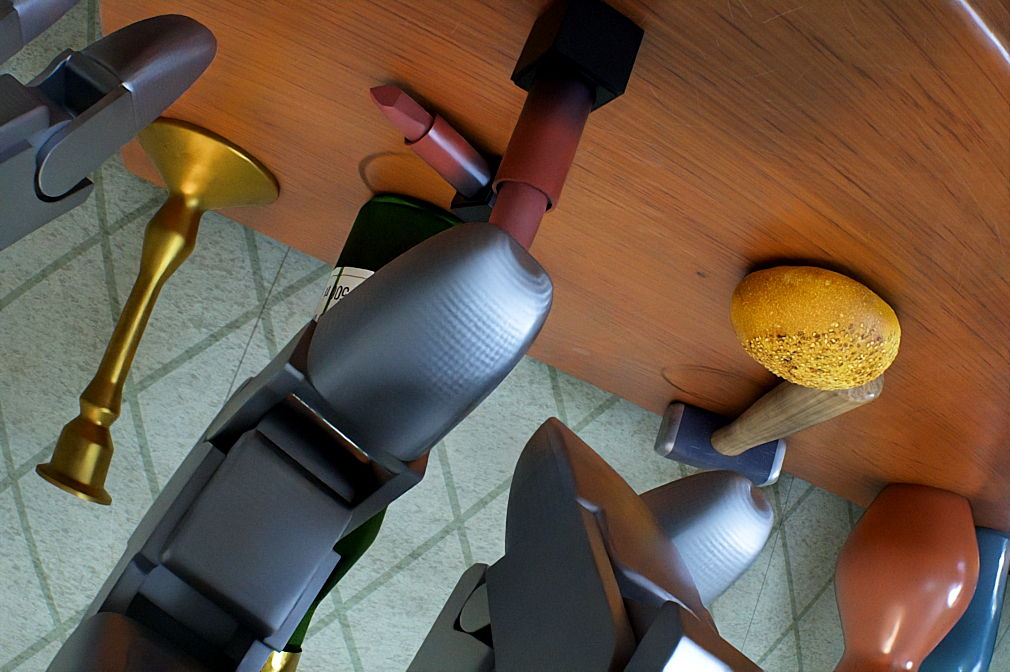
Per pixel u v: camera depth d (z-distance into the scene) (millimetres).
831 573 741
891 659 515
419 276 96
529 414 606
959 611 508
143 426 479
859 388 332
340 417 102
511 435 597
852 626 547
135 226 488
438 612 557
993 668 910
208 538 93
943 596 499
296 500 102
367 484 114
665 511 118
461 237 97
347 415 100
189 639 97
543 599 72
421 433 102
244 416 105
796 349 281
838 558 588
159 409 485
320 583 107
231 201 391
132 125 141
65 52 135
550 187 174
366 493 112
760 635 691
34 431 442
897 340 281
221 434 107
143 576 94
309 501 103
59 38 464
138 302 363
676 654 55
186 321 499
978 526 642
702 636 58
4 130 109
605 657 60
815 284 269
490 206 277
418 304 95
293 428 110
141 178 492
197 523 93
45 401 448
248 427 106
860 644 537
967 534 523
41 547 434
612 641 60
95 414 345
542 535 80
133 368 479
